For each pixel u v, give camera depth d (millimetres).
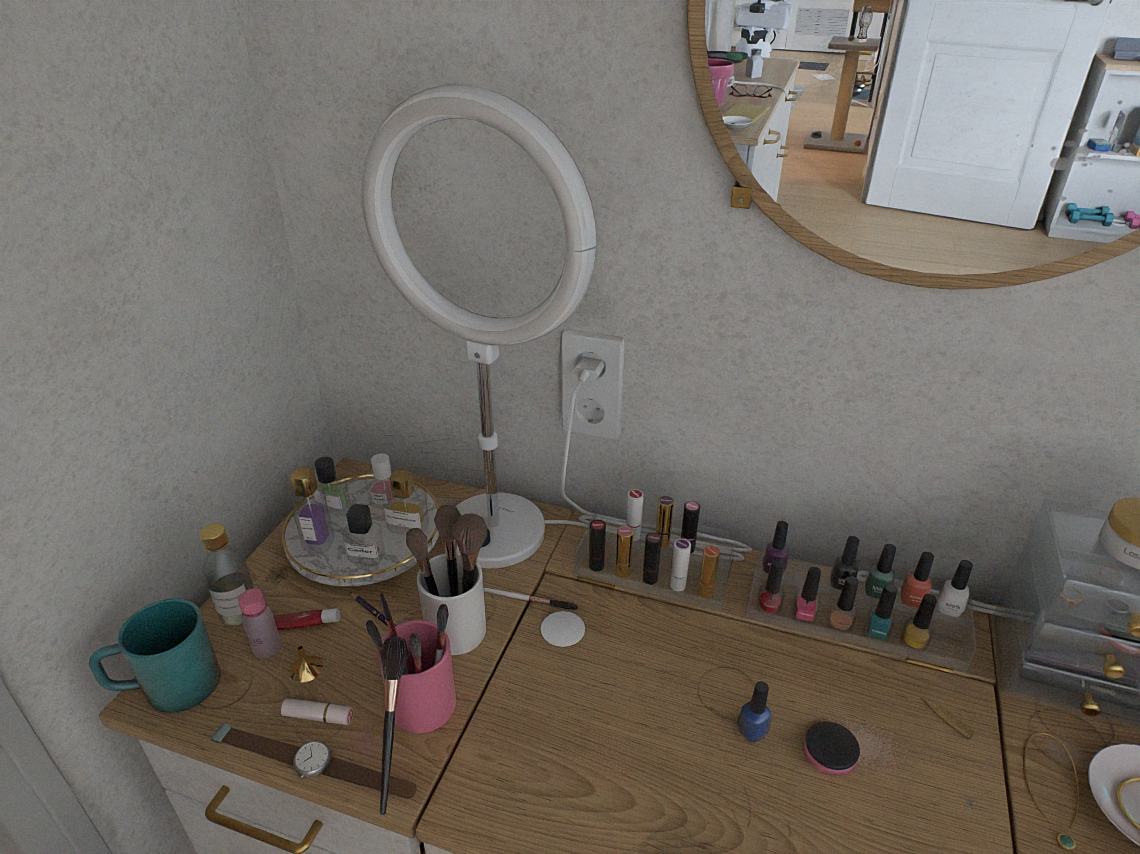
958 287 821
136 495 925
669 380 1018
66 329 797
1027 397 877
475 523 850
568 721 854
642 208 905
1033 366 857
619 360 1010
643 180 887
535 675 904
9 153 710
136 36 811
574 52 837
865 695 880
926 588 925
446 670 816
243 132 980
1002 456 925
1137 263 771
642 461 1104
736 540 1125
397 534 1068
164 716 861
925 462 962
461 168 953
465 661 920
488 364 930
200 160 923
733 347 963
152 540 962
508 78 875
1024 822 762
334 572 1010
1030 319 832
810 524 1068
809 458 1012
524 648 935
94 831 941
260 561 1055
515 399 1119
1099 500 915
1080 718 855
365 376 1190
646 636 949
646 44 809
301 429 1212
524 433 1147
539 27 835
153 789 1046
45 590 831
